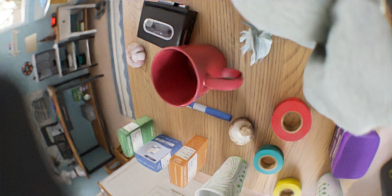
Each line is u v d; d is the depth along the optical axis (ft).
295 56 0.593
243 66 0.781
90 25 6.276
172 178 0.964
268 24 0.225
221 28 0.772
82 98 6.759
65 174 5.652
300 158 0.716
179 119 1.194
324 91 0.172
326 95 0.176
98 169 7.364
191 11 0.756
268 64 0.695
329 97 0.168
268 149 0.785
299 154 0.716
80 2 5.449
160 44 0.923
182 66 0.930
